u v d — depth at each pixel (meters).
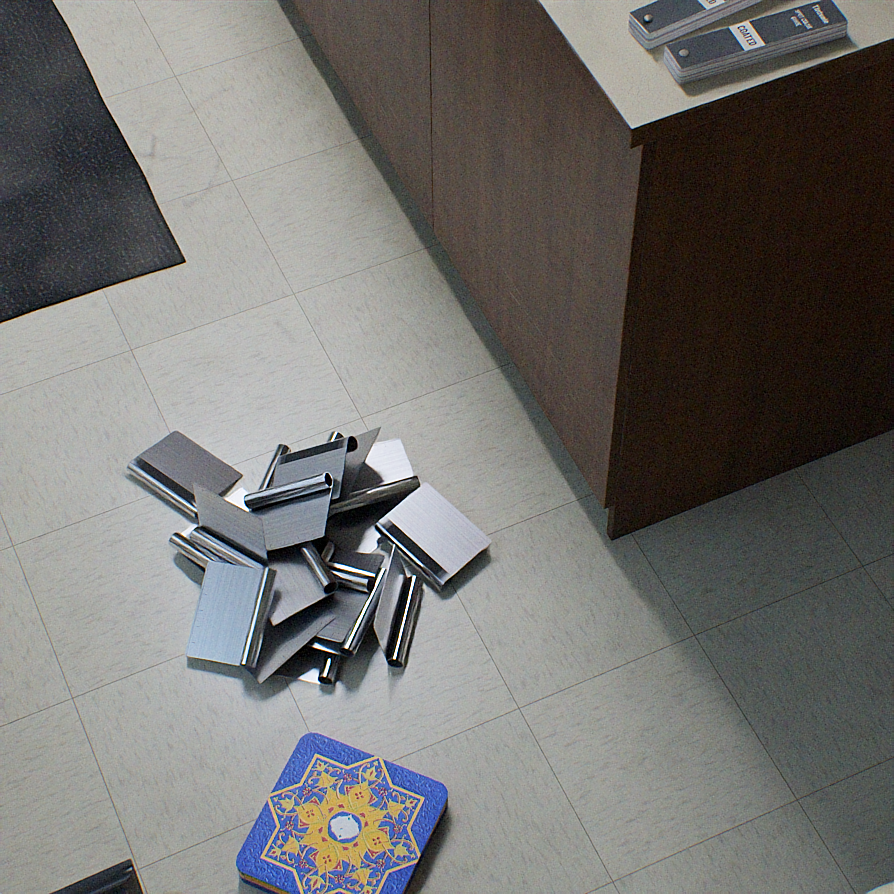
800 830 2.863
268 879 2.778
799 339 2.946
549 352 3.058
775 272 2.780
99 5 3.932
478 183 3.097
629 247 2.592
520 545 3.158
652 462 3.031
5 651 3.044
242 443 3.282
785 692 2.998
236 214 3.594
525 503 3.208
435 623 3.071
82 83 3.791
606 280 2.714
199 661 3.032
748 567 3.133
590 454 3.043
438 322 3.439
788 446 3.182
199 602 3.043
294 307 3.461
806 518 3.189
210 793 2.899
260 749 2.941
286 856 2.798
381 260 3.526
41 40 3.862
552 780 2.910
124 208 3.596
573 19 2.504
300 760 2.888
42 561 3.143
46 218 3.581
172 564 3.138
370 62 3.430
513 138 2.870
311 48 3.858
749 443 3.119
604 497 3.053
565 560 3.141
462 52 2.951
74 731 2.961
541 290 2.990
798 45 2.460
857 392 3.146
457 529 3.138
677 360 2.842
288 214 3.594
